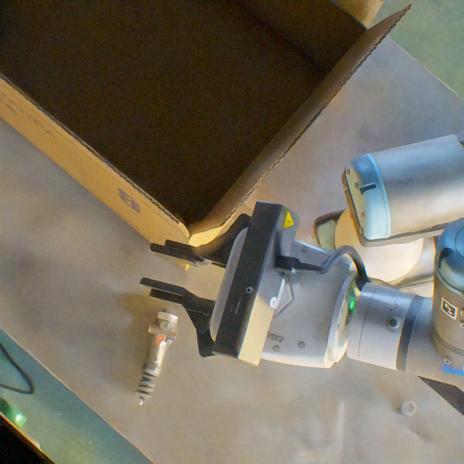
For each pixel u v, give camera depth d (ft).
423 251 4.503
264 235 3.355
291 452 5.044
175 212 5.191
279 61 5.308
